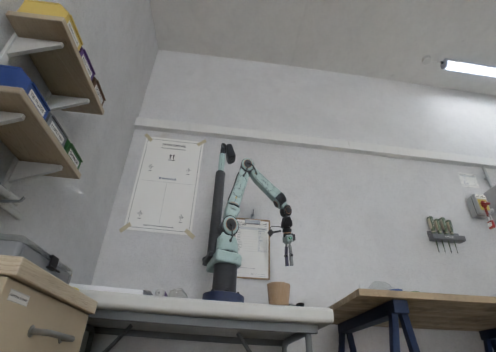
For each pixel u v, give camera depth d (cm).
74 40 91.9
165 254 162.7
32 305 56.8
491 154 227.0
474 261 181.0
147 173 185.4
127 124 186.6
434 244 183.7
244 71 240.3
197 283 157.3
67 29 86.6
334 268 169.4
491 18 208.0
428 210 195.5
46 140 83.6
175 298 91.9
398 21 213.9
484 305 105.0
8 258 51.0
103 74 148.7
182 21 221.8
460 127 237.7
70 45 90.0
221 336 137.0
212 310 91.2
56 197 116.1
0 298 48.4
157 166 188.6
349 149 208.9
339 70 250.9
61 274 68.6
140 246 163.3
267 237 172.1
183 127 201.0
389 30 219.9
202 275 159.6
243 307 92.6
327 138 215.8
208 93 224.2
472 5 201.7
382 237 182.2
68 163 92.8
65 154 90.6
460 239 181.6
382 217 189.0
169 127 199.7
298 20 217.5
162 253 162.8
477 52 230.2
